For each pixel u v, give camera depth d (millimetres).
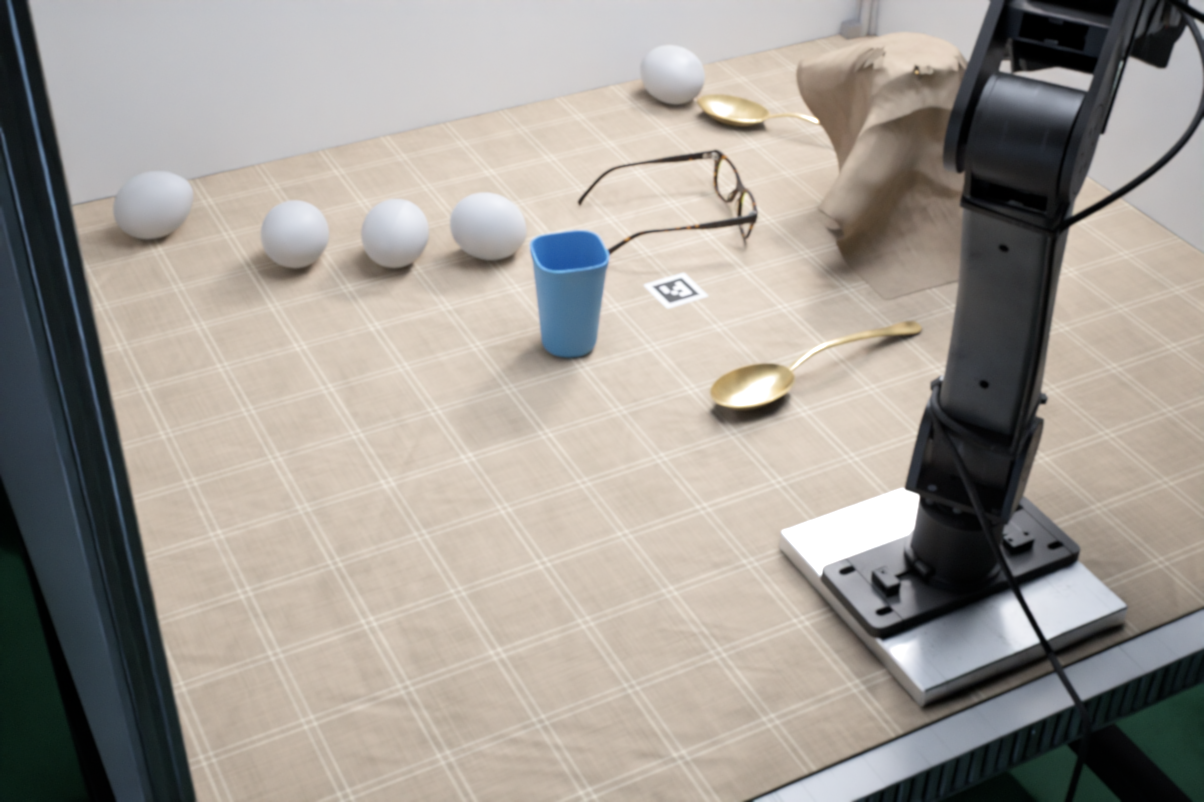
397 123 1777
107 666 764
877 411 1399
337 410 1389
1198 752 2183
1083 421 1392
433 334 1481
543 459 1341
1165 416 1399
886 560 1210
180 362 1441
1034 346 1021
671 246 1606
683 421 1384
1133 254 1607
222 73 1648
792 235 1626
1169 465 1347
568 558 1247
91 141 1623
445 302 1522
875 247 1582
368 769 1081
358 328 1486
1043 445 1365
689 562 1245
